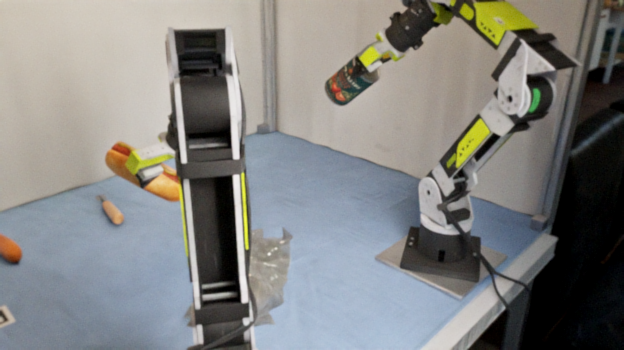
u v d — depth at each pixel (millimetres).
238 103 522
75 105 1219
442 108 1260
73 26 1164
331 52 1450
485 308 881
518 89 729
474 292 916
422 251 981
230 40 516
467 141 838
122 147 891
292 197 1250
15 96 1121
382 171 1403
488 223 1147
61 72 1176
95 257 999
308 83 1540
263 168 1409
